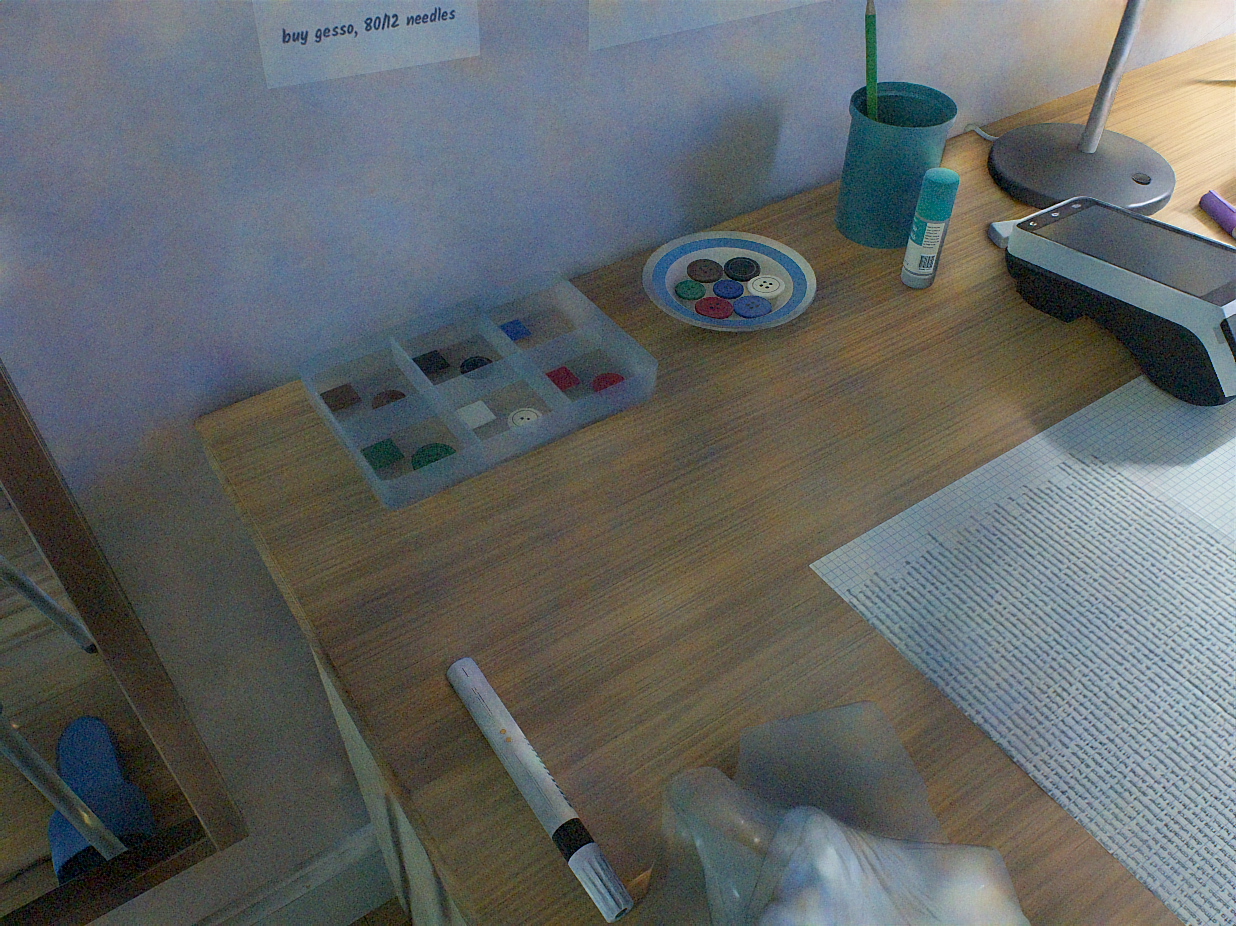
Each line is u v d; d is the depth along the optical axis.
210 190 0.579
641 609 0.531
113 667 0.709
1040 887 0.428
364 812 1.055
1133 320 0.658
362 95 0.598
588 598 0.536
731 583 0.544
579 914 0.418
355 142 0.613
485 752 0.471
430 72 0.614
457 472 0.583
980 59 0.909
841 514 0.581
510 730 0.461
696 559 0.556
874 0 0.791
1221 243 0.672
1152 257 0.666
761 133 0.806
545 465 0.607
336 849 1.055
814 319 0.715
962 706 0.490
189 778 0.823
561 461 0.610
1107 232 0.699
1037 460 0.614
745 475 0.603
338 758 0.973
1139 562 0.557
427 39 0.596
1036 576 0.549
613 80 0.694
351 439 0.619
